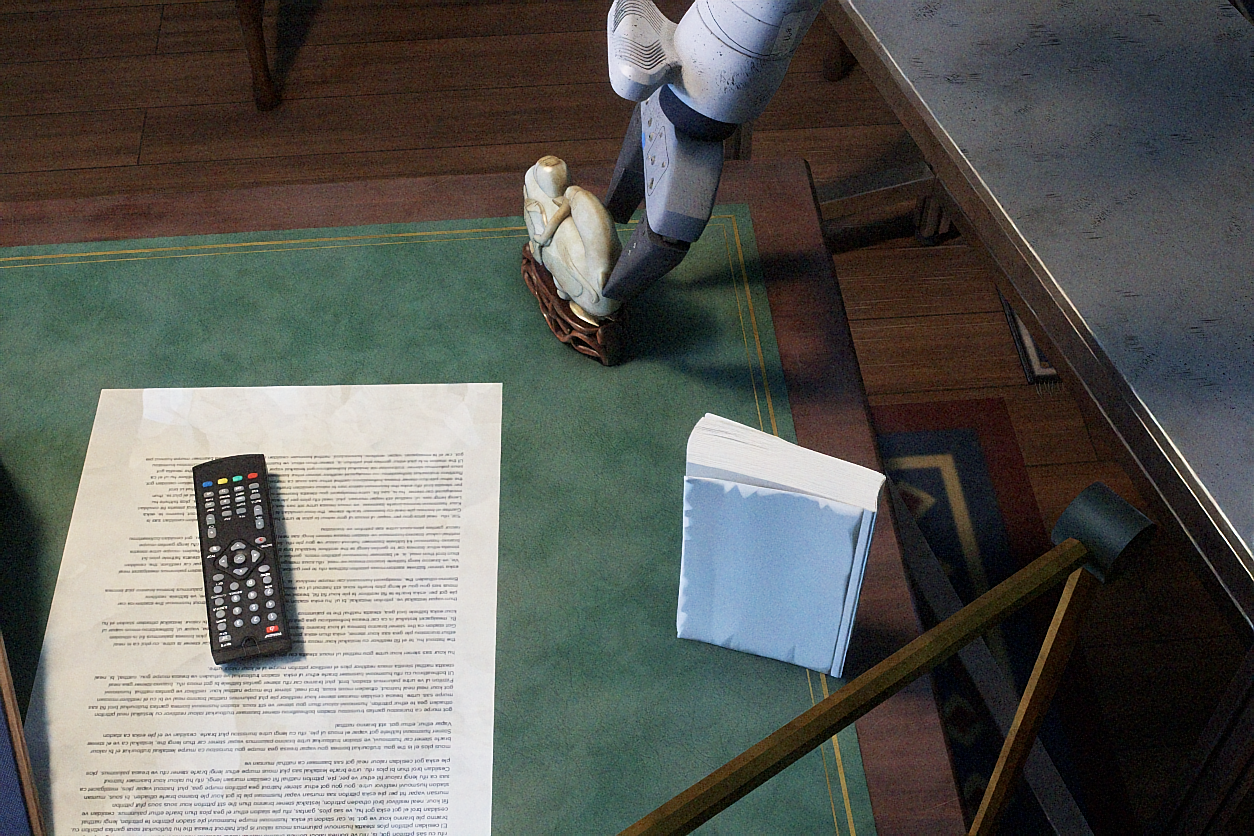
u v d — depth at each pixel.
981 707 1.745
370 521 1.118
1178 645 1.947
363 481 1.140
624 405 1.187
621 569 1.094
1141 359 1.300
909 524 1.886
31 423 1.173
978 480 2.103
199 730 1.012
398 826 0.972
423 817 0.976
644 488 1.138
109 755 1.001
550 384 1.200
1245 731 1.243
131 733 1.011
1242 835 1.787
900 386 2.212
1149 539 0.654
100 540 1.106
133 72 2.645
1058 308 1.366
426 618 1.067
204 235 1.300
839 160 2.511
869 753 1.006
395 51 2.681
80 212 1.319
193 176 2.481
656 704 1.027
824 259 1.287
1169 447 1.248
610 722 1.019
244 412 1.180
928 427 2.162
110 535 1.109
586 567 1.095
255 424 1.173
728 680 1.039
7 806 0.953
